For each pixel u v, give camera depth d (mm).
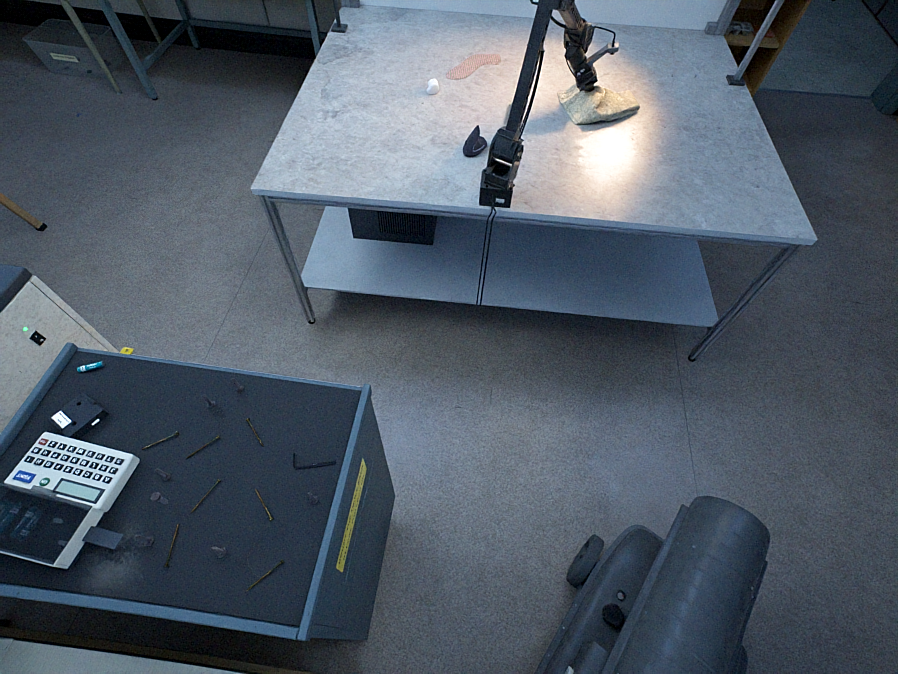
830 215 2587
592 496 1718
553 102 1772
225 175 2633
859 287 2306
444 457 1784
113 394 894
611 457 1800
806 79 3366
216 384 911
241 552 750
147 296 2158
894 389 1998
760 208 1477
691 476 1768
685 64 1955
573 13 1338
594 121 1686
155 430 857
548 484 1738
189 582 726
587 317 2160
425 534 1632
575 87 1773
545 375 1988
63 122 2854
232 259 2294
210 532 765
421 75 1851
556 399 1929
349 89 1782
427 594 1531
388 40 1998
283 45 3295
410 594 1530
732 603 1120
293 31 3171
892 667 1468
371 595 1303
